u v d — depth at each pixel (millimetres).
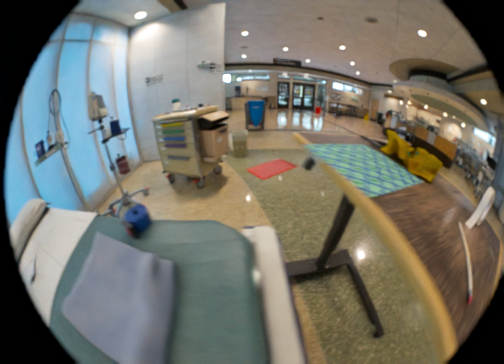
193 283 289
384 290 705
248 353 168
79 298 111
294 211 1482
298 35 3634
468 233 94
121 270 244
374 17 1367
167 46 1561
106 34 677
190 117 1395
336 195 1697
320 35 3327
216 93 2148
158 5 862
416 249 116
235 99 9811
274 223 1350
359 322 569
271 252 514
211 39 1648
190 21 1385
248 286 298
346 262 895
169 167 1764
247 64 8331
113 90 1400
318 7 1742
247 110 4166
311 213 1453
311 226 1309
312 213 1452
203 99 2169
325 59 6134
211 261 345
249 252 383
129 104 1886
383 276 802
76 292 117
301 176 2069
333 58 5649
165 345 143
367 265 915
